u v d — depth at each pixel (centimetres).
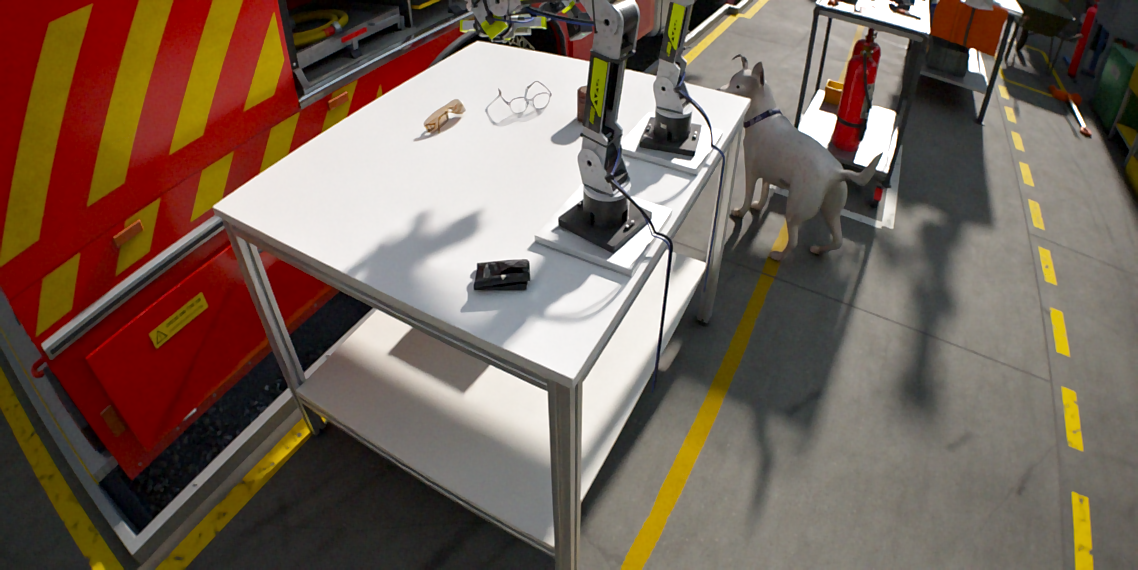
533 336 99.9
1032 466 165.3
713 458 177.7
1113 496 151.9
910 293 232.6
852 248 256.0
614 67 105.4
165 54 129.7
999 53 334.3
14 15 93.2
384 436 156.1
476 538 158.7
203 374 165.9
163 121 135.0
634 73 185.3
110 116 121.2
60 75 106.9
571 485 113.4
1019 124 368.3
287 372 163.7
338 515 162.3
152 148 134.3
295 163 145.9
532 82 180.0
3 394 186.9
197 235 152.6
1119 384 187.5
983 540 148.4
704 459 177.5
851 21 241.7
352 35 193.1
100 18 111.4
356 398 165.7
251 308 177.6
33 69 100.7
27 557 139.0
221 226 159.0
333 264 114.6
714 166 152.4
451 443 154.9
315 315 299.0
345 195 133.5
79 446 152.0
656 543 157.2
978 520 153.6
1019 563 141.1
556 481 115.0
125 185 130.0
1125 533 141.3
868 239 261.1
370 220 125.7
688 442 182.5
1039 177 310.7
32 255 111.3
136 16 119.3
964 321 218.9
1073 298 227.2
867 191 292.5
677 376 203.0
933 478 166.5
